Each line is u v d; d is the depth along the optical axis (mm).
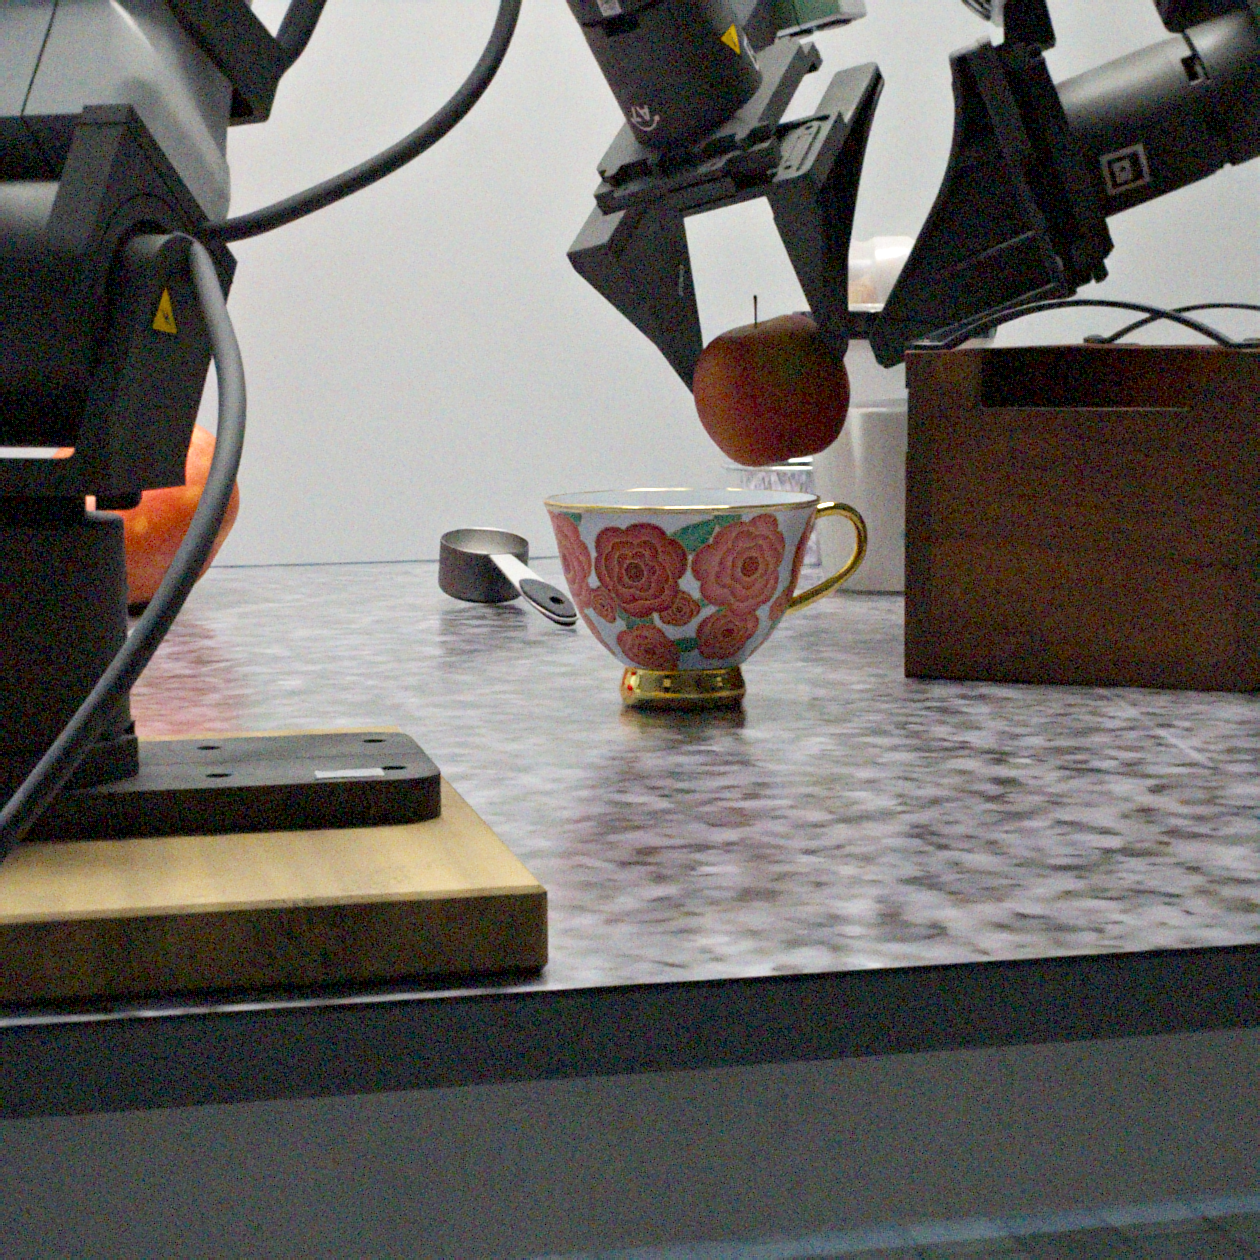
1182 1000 539
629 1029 513
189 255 594
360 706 889
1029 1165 546
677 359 1064
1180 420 901
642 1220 528
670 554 844
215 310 573
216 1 628
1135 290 1509
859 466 1223
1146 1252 2443
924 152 1472
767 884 601
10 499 576
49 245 571
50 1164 500
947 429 933
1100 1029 535
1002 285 1010
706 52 1004
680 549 843
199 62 629
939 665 944
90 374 570
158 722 857
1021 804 698
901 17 1460
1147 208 1506
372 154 1403
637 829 668
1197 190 1511
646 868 620
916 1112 539
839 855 633
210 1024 494
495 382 1432
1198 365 897
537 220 1427
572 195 1430
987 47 987
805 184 989
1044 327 1500
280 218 632
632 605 854
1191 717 848
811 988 520
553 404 1441
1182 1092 552
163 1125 504
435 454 1429
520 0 697
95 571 579
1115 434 910
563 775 749
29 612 567
